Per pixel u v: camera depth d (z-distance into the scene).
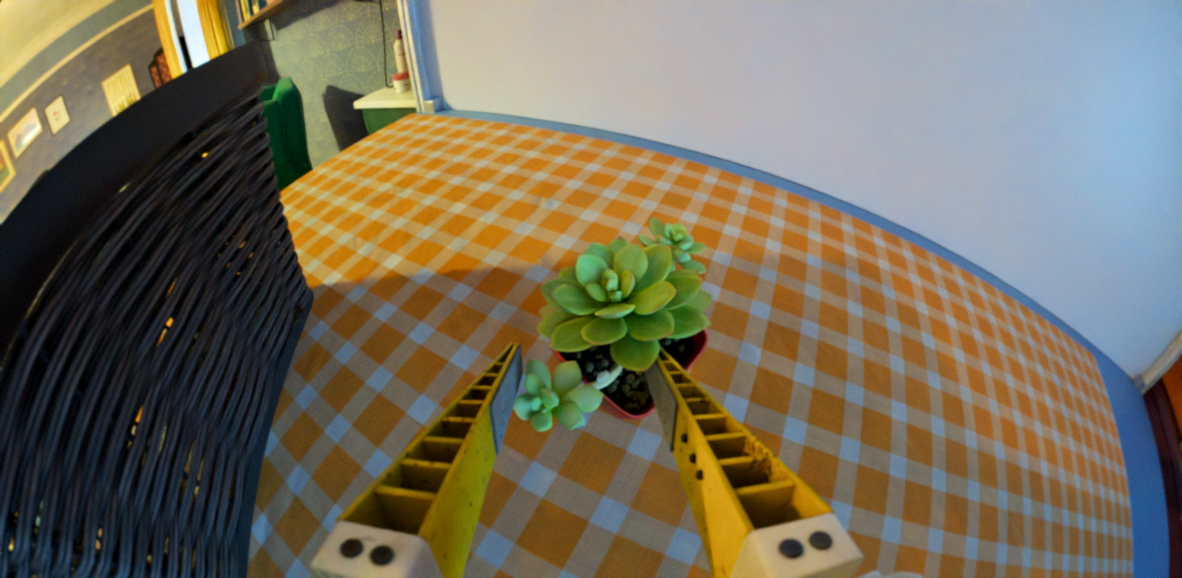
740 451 0.086
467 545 0.071
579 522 0.203
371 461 0.219
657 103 0.515
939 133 0.325
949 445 0.215
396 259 0.362
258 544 0.159
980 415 0.229
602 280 0.153
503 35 0.530
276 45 1.307
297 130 1.078
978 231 0.363
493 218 0.408
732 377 0.273
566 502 0.211
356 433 0.232
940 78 0.278
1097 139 0.140
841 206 0.460
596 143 0.548
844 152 0.425
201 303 0.151
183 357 0.135
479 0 0.492
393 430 0.237
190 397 0.135
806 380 0.270
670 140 0.550
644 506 0.210
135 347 0.092
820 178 0.470
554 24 0.484
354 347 0.284
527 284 0.338
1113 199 0.153
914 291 0.344
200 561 0.101
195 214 0.139
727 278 0.348
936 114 0.312
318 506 0.190
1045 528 0.128
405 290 0.331
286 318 0.267
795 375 0.273
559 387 0.148
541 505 0.209
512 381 0.136
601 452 0.234
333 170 0.525
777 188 0.477
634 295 0.153
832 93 0.380
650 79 0.492
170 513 0.093
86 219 0.053
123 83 1.195
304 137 1.148
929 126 0.328
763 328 0.306
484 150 0.535
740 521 0.056
